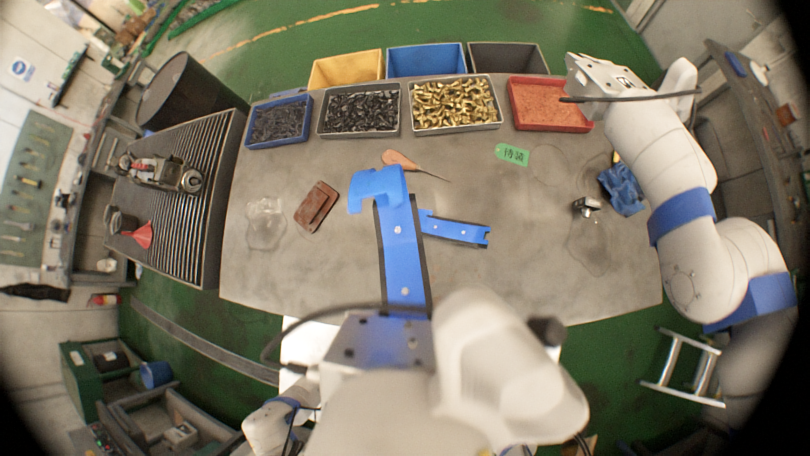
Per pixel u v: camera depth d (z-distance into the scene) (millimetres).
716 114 709
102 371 958
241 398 1182
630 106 141
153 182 548
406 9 1930
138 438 519
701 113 852
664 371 569
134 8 7104
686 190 91
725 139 658
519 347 53
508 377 52
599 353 863
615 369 790
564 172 480
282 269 553
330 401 71
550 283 420
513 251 460
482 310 58
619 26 1436
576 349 917
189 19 3164
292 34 2170
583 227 434
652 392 622
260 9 2617
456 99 562
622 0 1373
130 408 896
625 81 162
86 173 1238
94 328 1293
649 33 1231
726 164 667
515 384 51
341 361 98
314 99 692
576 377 856
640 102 132
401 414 54
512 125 541
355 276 514
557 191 472
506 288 440
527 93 549
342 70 1268
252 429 259
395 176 151
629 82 161
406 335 126
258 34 2361
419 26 1818
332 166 608
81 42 1178
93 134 1421
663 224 109
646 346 765
